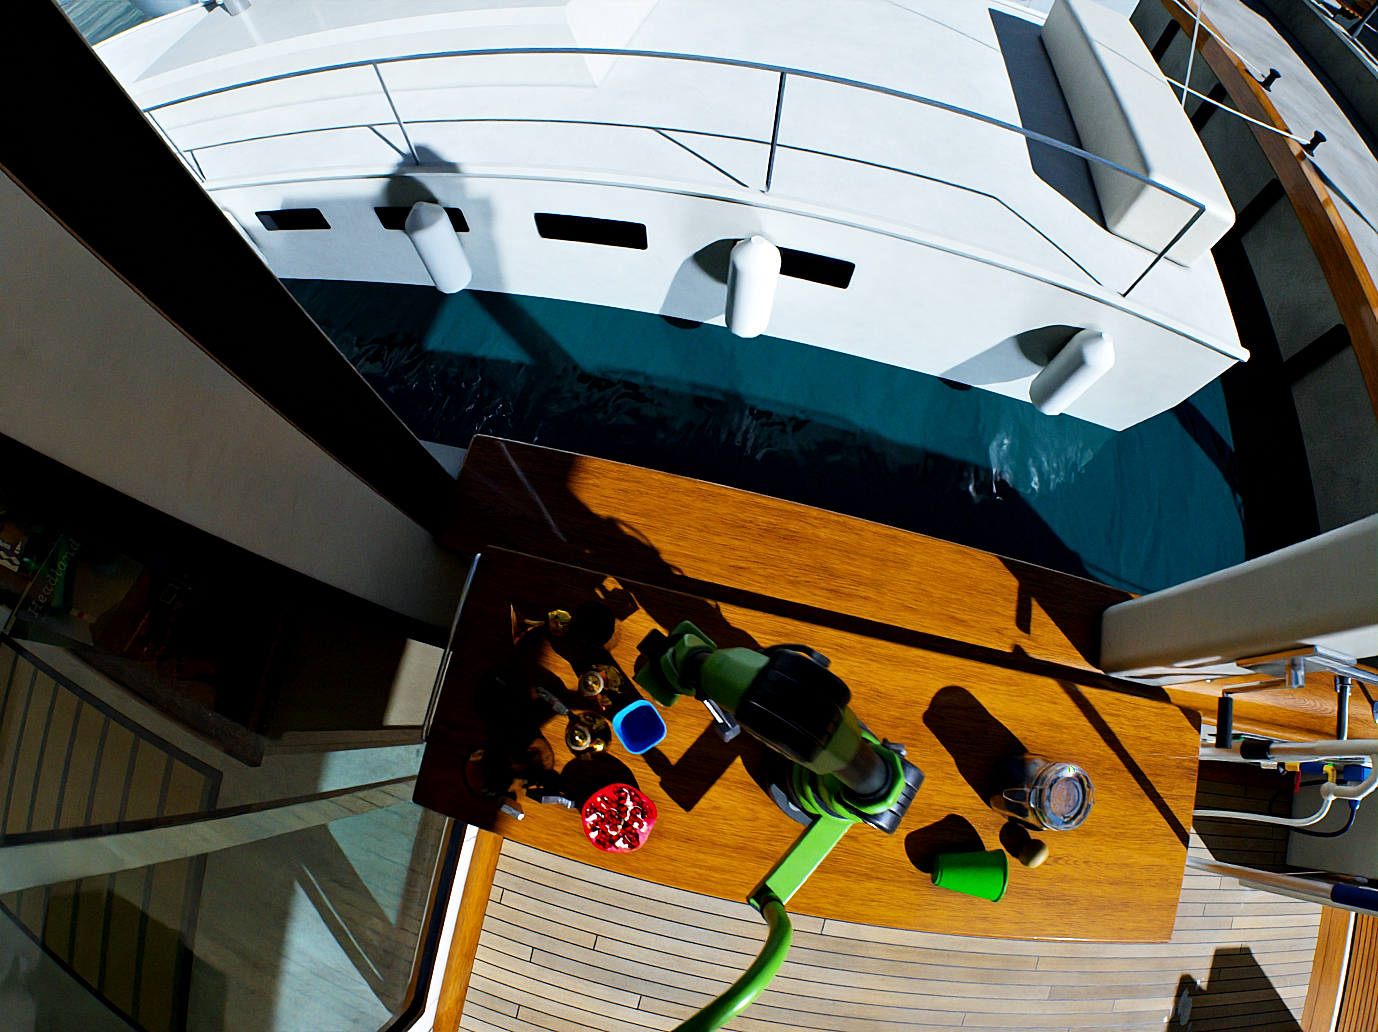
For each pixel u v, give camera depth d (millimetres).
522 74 2390
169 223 337
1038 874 735
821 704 343
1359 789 452
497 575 901
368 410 713
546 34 2170
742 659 405
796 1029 1368
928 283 2286
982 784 784
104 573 748
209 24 2576
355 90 2526
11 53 160
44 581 652
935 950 1418
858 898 744
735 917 1481
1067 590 926
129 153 274
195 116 2657
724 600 941
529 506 998
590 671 768
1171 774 763
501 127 2332
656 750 819
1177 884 704
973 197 2131
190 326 397
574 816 793
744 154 2204
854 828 776
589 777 809
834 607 933
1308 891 479
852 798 485
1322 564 433
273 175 2314
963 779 788
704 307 3000
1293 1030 1143
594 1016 1397
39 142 205
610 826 743
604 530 981
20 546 906
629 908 1497
